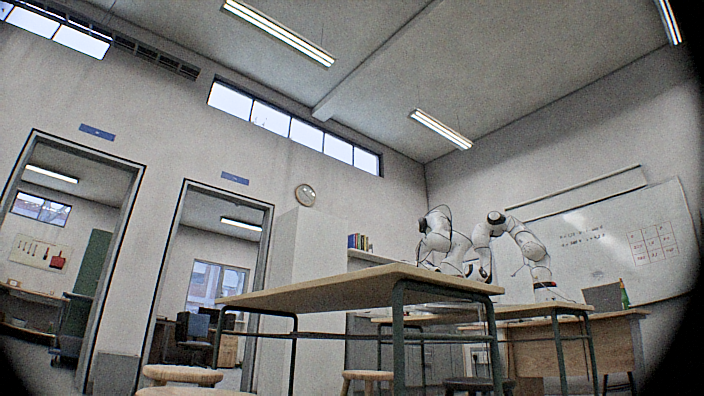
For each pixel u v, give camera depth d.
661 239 3.002
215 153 3.758
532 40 3.667
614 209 3.507
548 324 2.326
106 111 3.159
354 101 4.806
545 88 4.345
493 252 4.621
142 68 3.560
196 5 3.474
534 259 1.903
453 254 1.730
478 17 3.468
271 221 3.936
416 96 4.655
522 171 4.665
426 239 1.793
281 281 3.370
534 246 1.870
